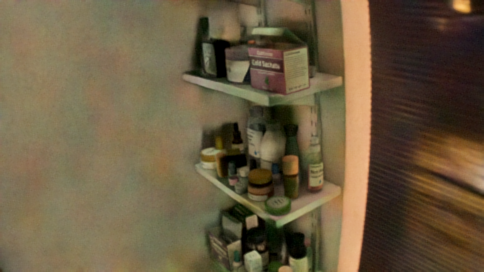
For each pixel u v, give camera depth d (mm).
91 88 826
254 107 920
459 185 573
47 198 818
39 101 763
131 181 936
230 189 854
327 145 829
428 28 564
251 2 869
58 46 759
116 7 812
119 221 940
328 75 738
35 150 780
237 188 827
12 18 683
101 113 854
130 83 877
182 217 1047
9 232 773
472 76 508
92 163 867
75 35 775
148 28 868
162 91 928
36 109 763
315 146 765
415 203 678
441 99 577
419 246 685
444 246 622
